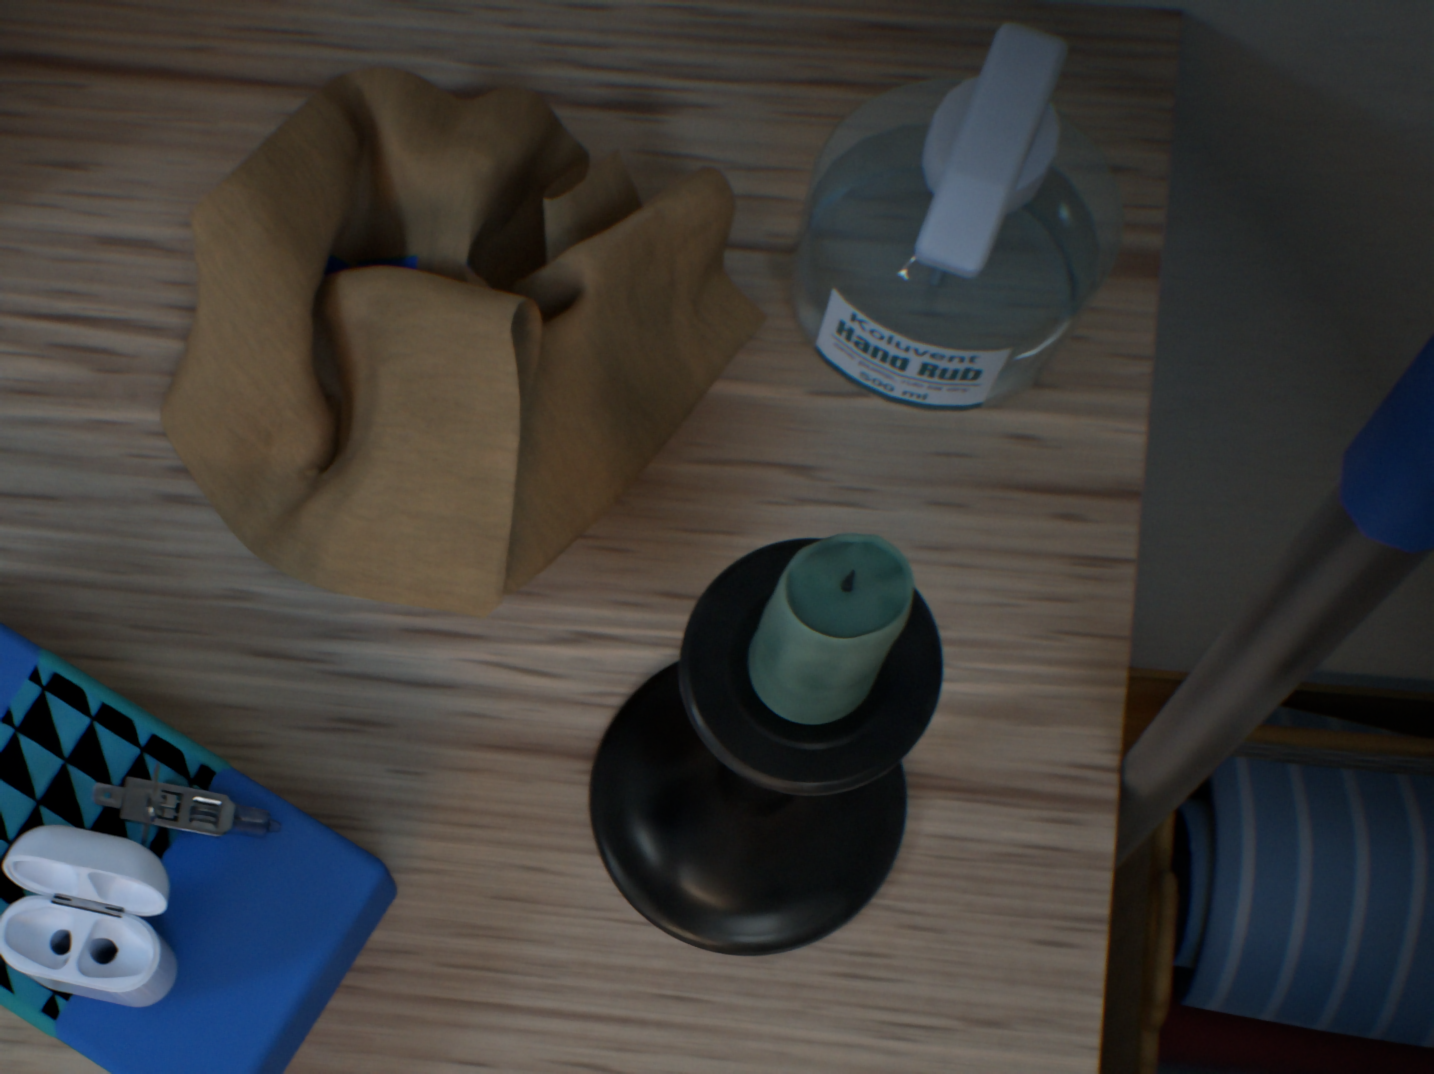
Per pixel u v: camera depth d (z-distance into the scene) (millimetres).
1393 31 703
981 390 663
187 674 692
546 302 651
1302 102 749
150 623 695
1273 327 928
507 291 684
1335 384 980
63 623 697
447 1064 671
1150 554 1242
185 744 638
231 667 692
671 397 665
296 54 717
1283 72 732
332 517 656
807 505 687
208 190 713
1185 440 1064
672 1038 668
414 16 716
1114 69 700
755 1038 667
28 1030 681
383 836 682
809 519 687
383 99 675
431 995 675
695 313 670
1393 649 1379
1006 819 671
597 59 711
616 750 674
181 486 700
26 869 592
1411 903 1382
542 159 690
